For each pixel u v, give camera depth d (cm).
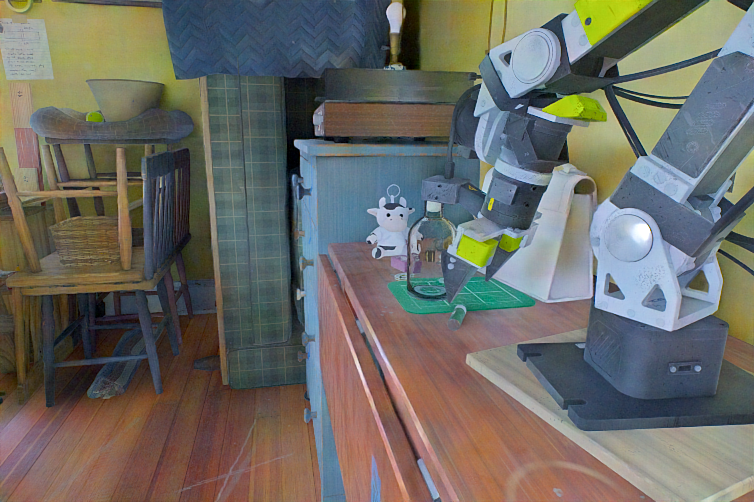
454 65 152.9
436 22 167.7
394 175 102.8
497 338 52.3
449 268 48.3
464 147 53.4
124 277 164.0
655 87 73.2
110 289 164.2
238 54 153.4
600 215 39.4
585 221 62.7
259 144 162.0
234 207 165.0
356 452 53.8
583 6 37.8
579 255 63.4
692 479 29.5
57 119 185.3
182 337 229.4
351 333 58.9
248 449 148.7
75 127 186.7
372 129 102.0
